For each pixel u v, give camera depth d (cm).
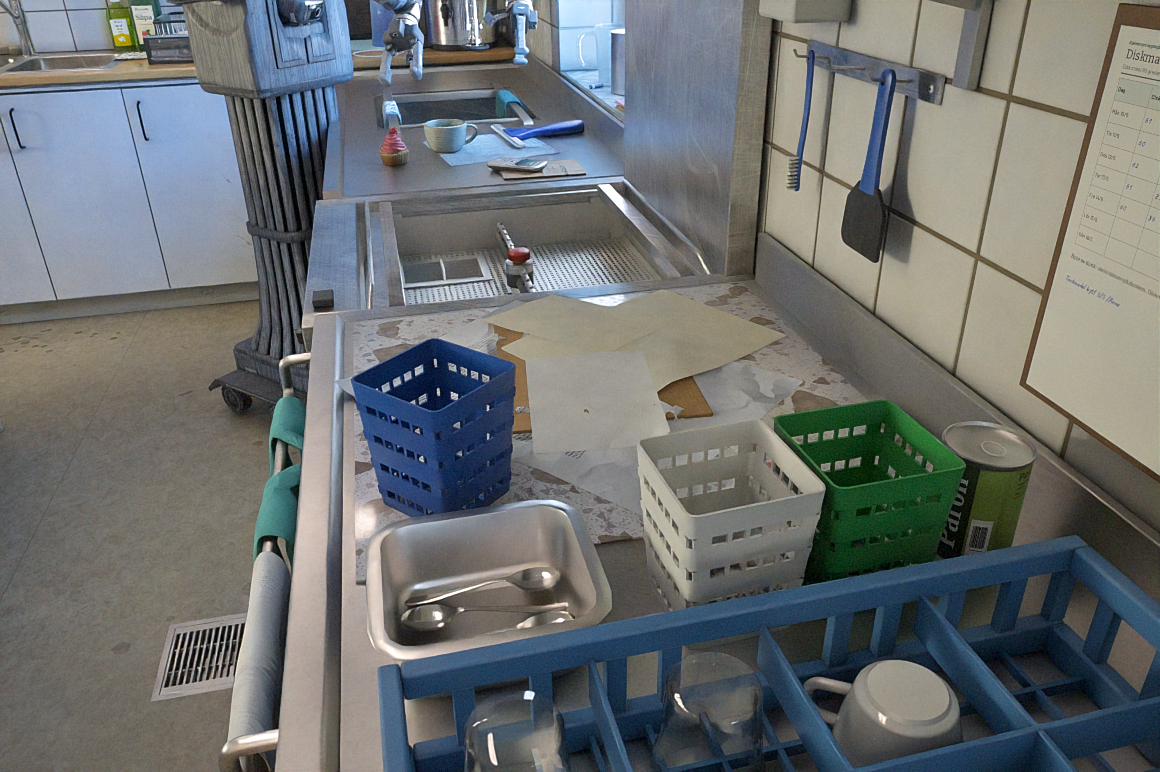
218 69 219.5
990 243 84.5
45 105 303.6
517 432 96.8
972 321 88.6
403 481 81.9
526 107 262.2
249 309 348.1
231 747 64.0
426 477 79.2
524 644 55.8
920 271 96.2
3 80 295.8
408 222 181.8
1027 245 79.6
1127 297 67.4
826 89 111.4
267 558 89.4
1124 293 67.6
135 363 307.7
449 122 214.7
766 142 130.7
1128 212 66.5
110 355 313.7
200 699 174.9
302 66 224.3
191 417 273.7
